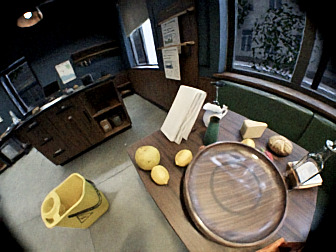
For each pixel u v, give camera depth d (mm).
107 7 1695
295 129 370
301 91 377
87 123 1272
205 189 232
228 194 208
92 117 1311
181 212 234
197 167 283
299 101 342
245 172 237
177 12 699
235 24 529
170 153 399
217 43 639
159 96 1953
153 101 2316
